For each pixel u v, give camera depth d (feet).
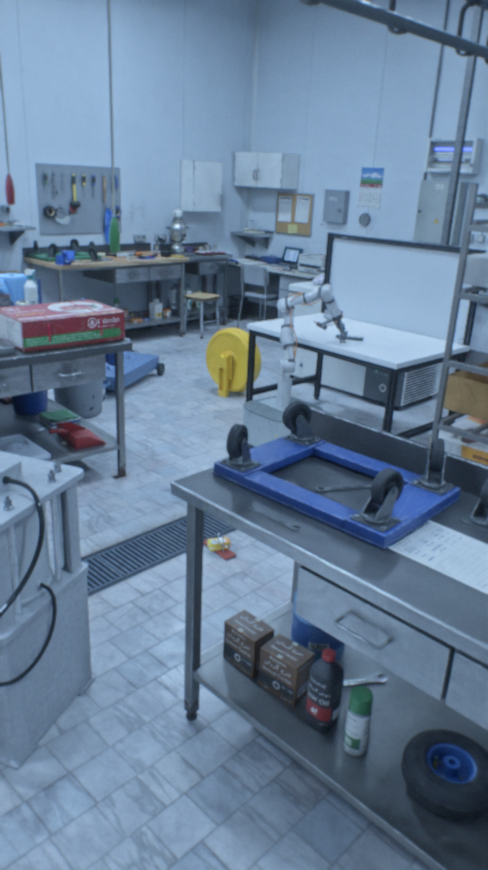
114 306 24.482
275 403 14.990
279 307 14.615
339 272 17.340
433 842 5.426
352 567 5.139
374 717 6.670
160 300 26.349
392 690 7.040
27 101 20.707
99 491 12.696
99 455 14.306
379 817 5.618
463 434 9.400
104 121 22.734
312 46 24.631
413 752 5.938
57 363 11.520
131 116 23.407
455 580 5.036
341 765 6.101
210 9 24.456
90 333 11.906
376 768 6.088
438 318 15.500
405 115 22.673
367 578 5.006
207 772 6.819
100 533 11.223
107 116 22.760
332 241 17.233
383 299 16.512
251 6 25.727
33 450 12.366
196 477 6.543
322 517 5.772
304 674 6.745
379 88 23.121
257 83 26.812
